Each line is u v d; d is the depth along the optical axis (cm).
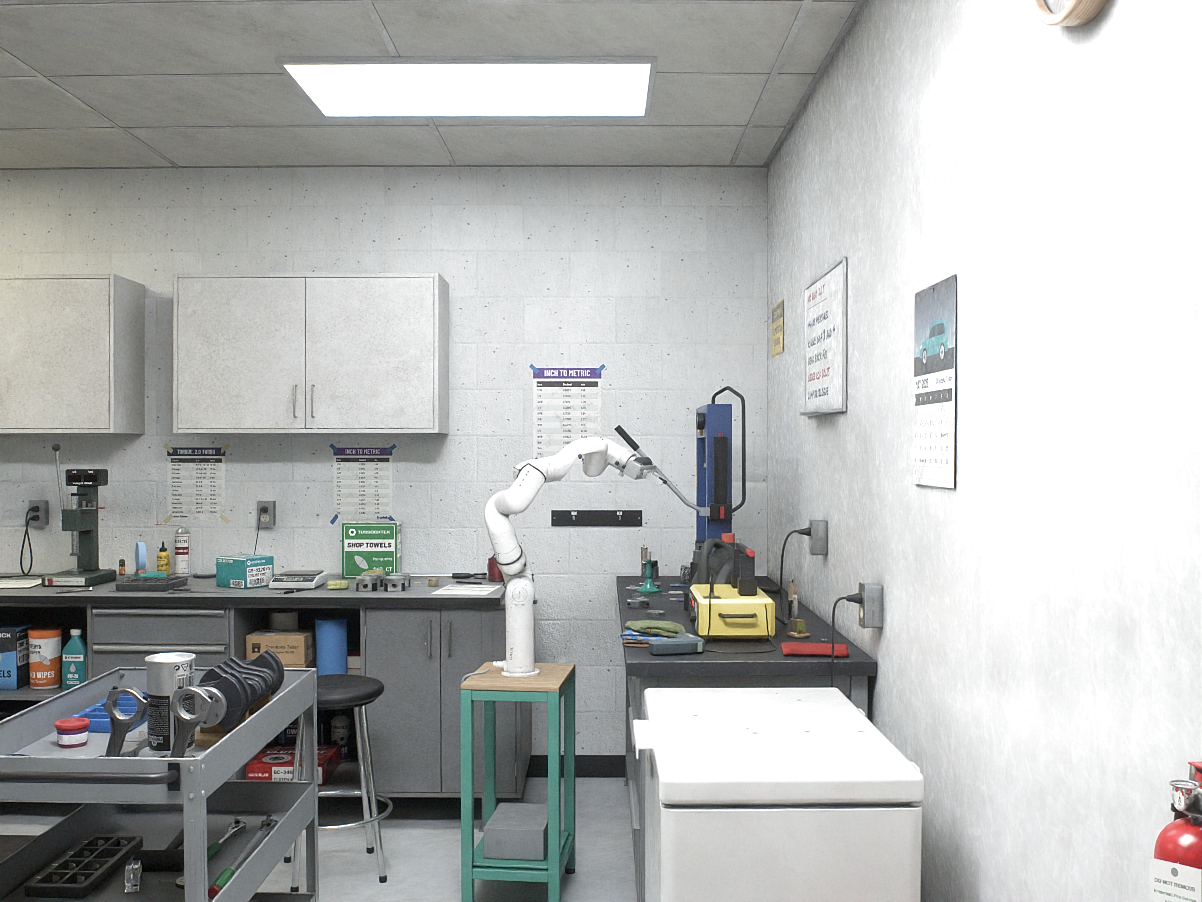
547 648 494.9
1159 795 144.4
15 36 330.9
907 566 266.9
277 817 299.5
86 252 492.1
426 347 461.0
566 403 493.6
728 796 209.0
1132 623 152.6
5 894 242.9
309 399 461.0
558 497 494.3
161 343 492.6
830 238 357.0
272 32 331.1
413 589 442.8
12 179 491.5
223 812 303.1
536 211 493.0
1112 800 158.0
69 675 432.8
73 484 460.1
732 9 314.5
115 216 492.0
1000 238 204.0
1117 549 157.2
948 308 233.6
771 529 481.6
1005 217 201.4
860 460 315.9
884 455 289.0
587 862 393.1
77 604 423.3
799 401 413.6
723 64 360.6
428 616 424.1
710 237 493.6
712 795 209.0
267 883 371.9
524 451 494.0
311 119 420.9
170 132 436.6
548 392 493.6
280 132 438.2
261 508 485.1
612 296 493.6
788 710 260.9
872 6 299.6
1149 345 147.9
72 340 460.2
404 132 439.3
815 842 209.2
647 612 373.1
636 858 337.3
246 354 460.6
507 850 355.1
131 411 478.3
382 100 392.9
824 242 366.6
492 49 346.9
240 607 423.6
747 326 494.1
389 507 493.7
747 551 324.0
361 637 424.0
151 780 207.0
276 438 493.4
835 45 341.5
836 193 347.6
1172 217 141.5
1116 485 157.6
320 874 380.4
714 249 493.6
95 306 460.1
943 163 238.1
